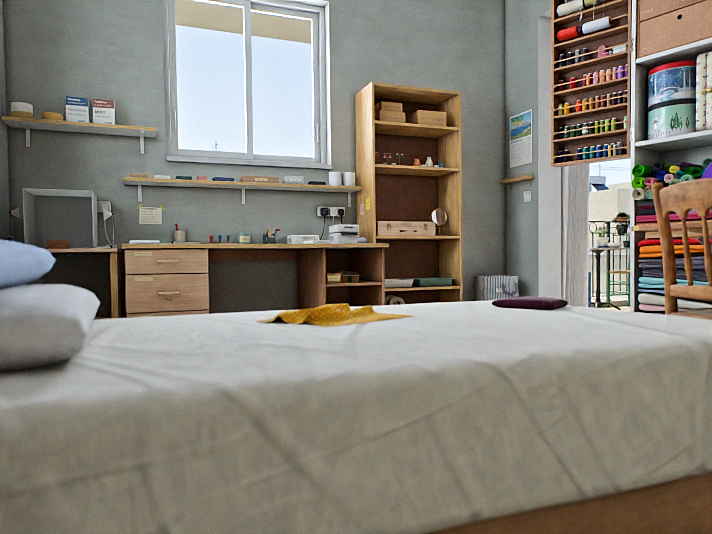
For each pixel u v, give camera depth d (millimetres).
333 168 3928
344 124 3952
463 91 4307
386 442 822
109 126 3204
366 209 3802
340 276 3358
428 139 4183
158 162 3501
